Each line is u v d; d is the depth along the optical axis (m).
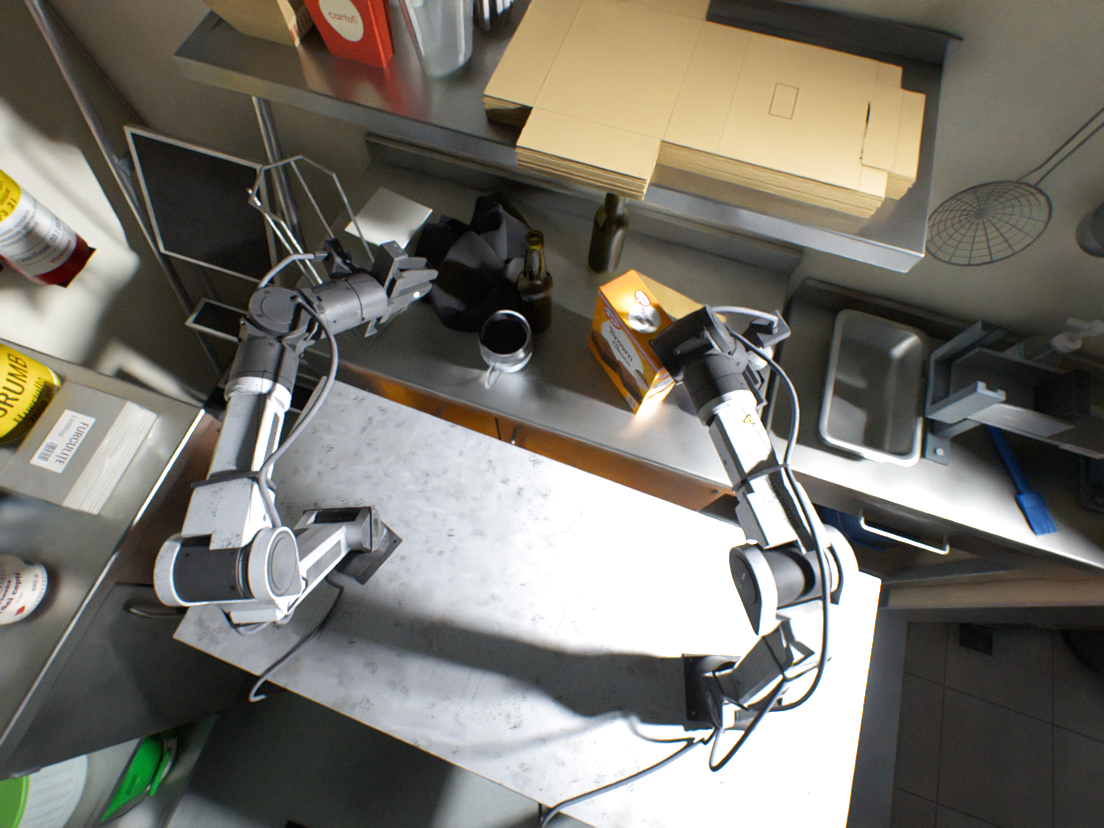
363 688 0.792
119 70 1.134
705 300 0.978
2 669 0.771
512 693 0.791
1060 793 1.468
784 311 1.123
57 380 0.917
